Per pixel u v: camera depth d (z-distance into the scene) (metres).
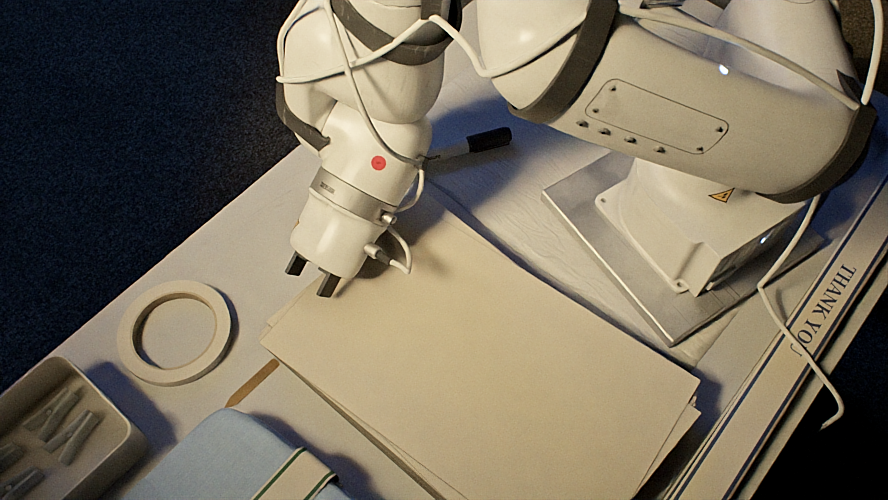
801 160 0.461
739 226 0.668
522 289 0.694
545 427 0.630
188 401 0.683
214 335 0.702
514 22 0.402
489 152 0.822
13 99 1.533
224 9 1.662
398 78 0.539
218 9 1.662
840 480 1.161
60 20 1.644
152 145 1.477
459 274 0.702
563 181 0.783
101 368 0.698
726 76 0.423
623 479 0.609
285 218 0.780
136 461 0.649
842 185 0.802
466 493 0.604
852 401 1.224
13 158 1.460
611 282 0.743
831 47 0.493
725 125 0.434
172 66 1.579
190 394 0.686
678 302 0.714
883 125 0.843
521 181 0.803
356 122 0.633
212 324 0.720
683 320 0.705
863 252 0.745
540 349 0.665
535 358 0.661
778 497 1.149
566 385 0.649
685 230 0.666
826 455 1.180
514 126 0.840
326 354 0.662
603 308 0.729
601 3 0.391
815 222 0.779
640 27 0.409
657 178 0.692
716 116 0.429
